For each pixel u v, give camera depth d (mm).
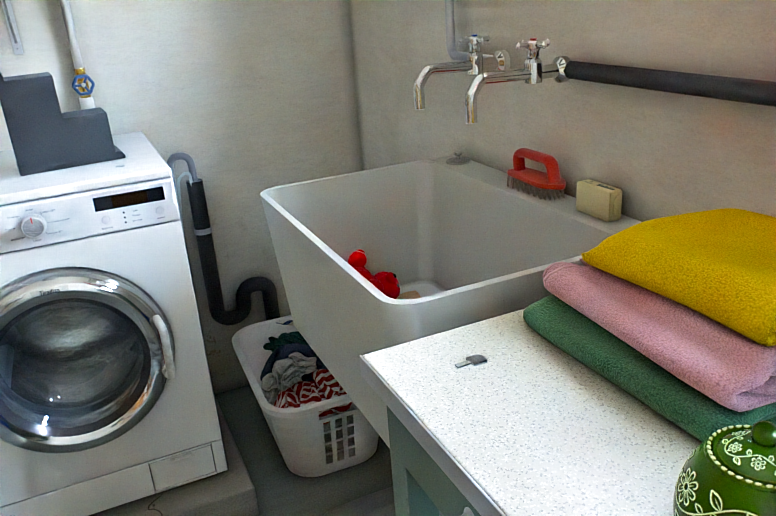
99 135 1642
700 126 1077
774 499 486
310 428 1900
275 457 2097
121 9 1959
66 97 1970
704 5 1024
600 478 650
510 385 807
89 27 1940
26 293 1477
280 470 2039
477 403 777
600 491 634
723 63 1015
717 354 705
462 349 892
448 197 1678
